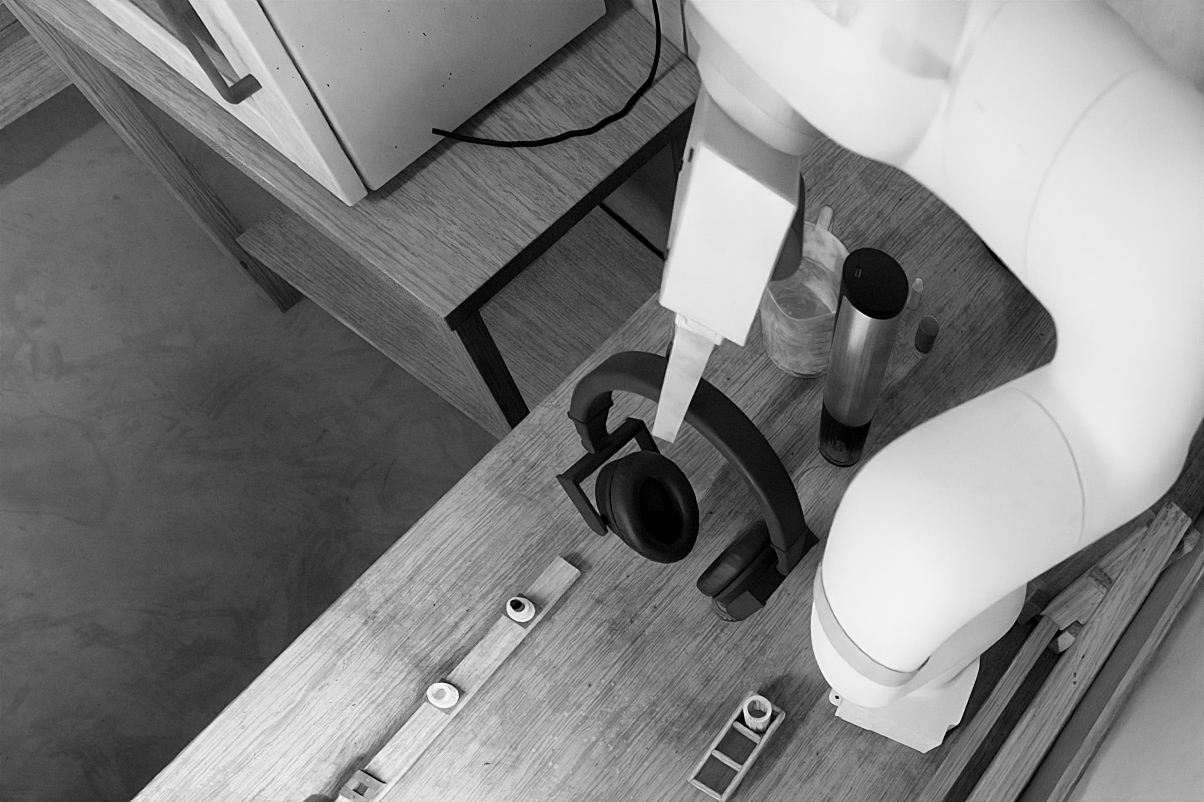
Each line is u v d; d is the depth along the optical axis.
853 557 0.300
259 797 0.559
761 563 0.588
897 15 0.217
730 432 0.482
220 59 0.758
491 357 0.998
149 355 1.232
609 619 0.658
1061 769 0.728
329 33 0.708
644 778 0.657
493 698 0.621
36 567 1.159
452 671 0.604
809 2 0.216
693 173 0.320
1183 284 0.228
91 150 1.226
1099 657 0.523
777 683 0.705
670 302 0.372
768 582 0.579
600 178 0.950
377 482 1.334
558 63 0.944
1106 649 0.525
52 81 1.128
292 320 1.308
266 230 1.175
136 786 1.181
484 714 0.617
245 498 1.263
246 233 1.165
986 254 0.826
